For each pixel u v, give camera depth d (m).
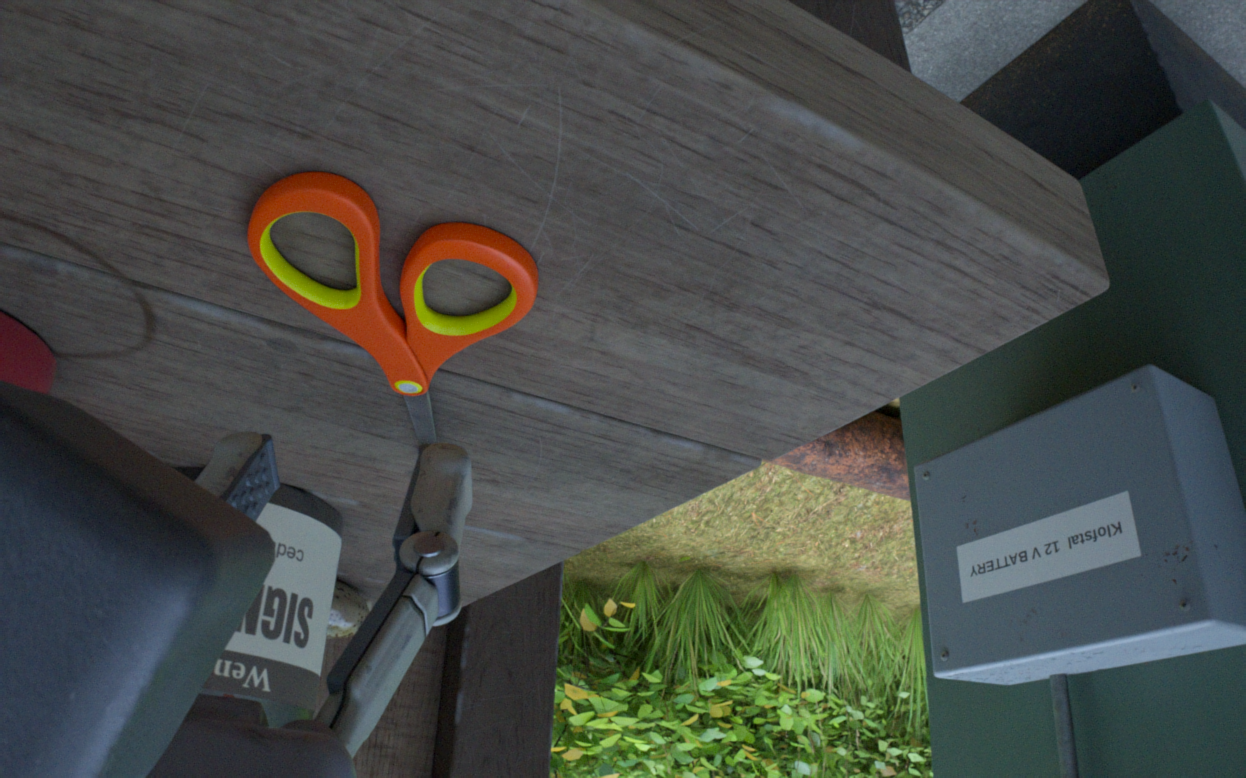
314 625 0.395
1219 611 0.609
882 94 0.193
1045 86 1.090
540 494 0.387
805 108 0.174
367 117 0.180
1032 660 0.741
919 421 1.123
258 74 0.170
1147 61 0.946
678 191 0.197
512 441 0.335
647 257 0.221
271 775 0.111
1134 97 0.954
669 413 0.304
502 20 0.156
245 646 0.359
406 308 0.237
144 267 0.237
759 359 0.265
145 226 0.219
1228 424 0.740
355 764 0.660
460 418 0.318
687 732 2.385
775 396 0.287
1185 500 0.648
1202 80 1.007
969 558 0.837
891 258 0.214
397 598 0.157
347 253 0.227
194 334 0.272
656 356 0.268
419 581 0.162
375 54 0.164
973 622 0.810
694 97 0.170
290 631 0.378
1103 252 0.919
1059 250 0.209
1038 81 1.104
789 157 0.184
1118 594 0.679
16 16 0.155
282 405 0.318
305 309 0.254
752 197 0.197
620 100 0.173
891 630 3.144
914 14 1.115
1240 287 0.760
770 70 0.173
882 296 0.230
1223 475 0.703
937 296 0.228
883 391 0.279
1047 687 0.841
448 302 0.246
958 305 0.231
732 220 0.205
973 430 1.034
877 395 0.282
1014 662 0.756
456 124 0.181
